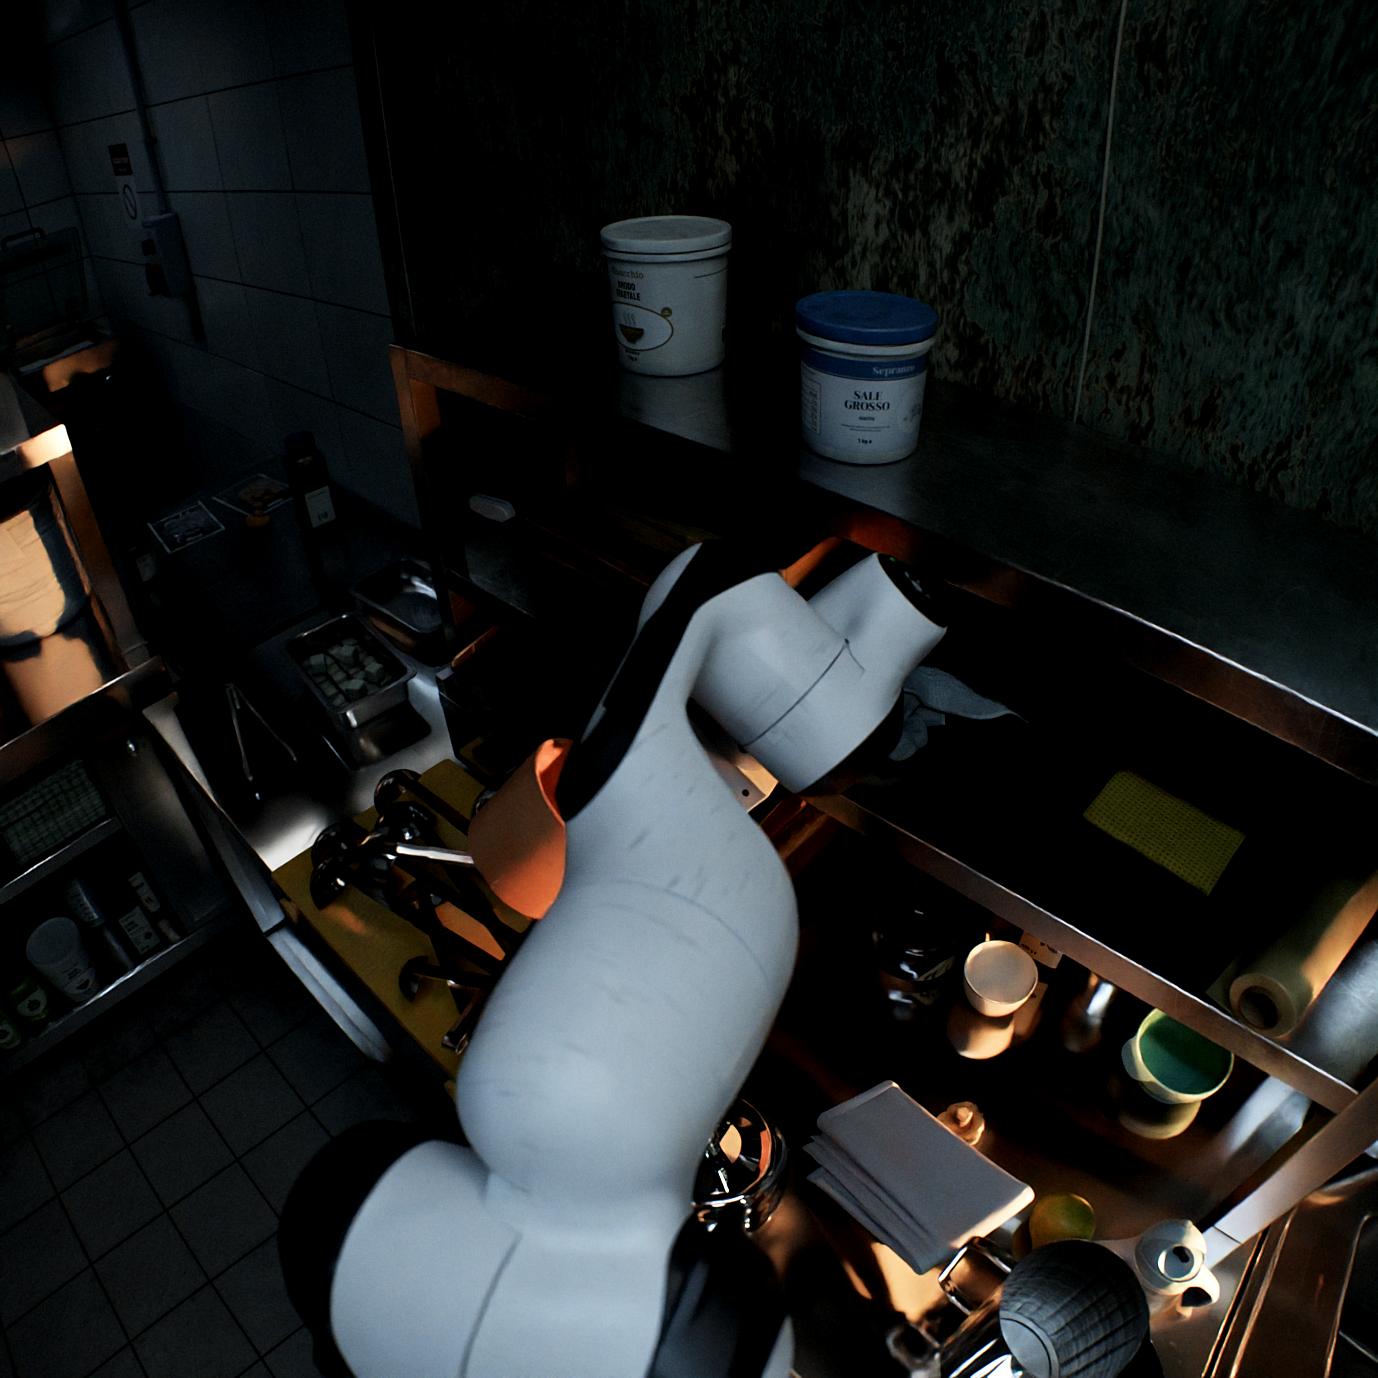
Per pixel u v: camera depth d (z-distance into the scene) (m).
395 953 1.148
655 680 0.478
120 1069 1.917
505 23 1.113
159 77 1.921
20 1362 1.396
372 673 1.553
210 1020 2.035
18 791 1.571
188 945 1.949
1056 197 0.768
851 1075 1.009
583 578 1.127
